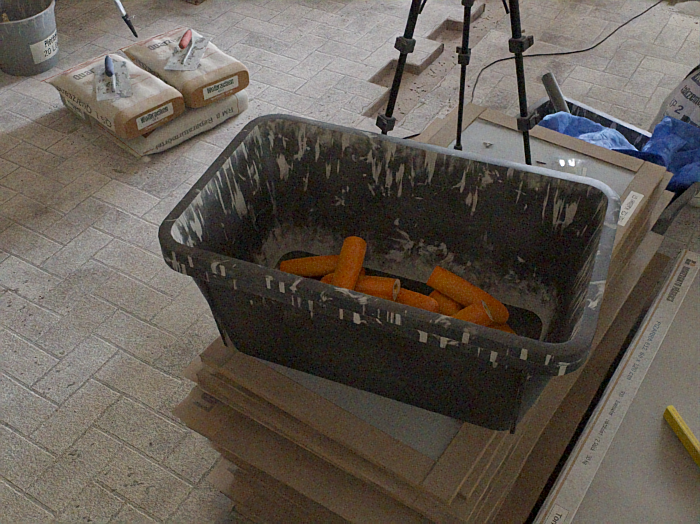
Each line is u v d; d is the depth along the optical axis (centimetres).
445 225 168.1
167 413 217.8
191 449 209.2
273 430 161.5
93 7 403.4
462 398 145.6
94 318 244.3
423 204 167.4
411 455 147.7
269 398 158.4
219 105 316.1
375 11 397.4
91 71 311.2
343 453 154.2
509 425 149.0
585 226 155.0
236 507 194.2
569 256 159.7
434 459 147.5
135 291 252.8
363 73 352.4
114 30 384.7
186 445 210.2
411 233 172.3
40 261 263.6
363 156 166.8
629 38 374.3
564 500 170.0
